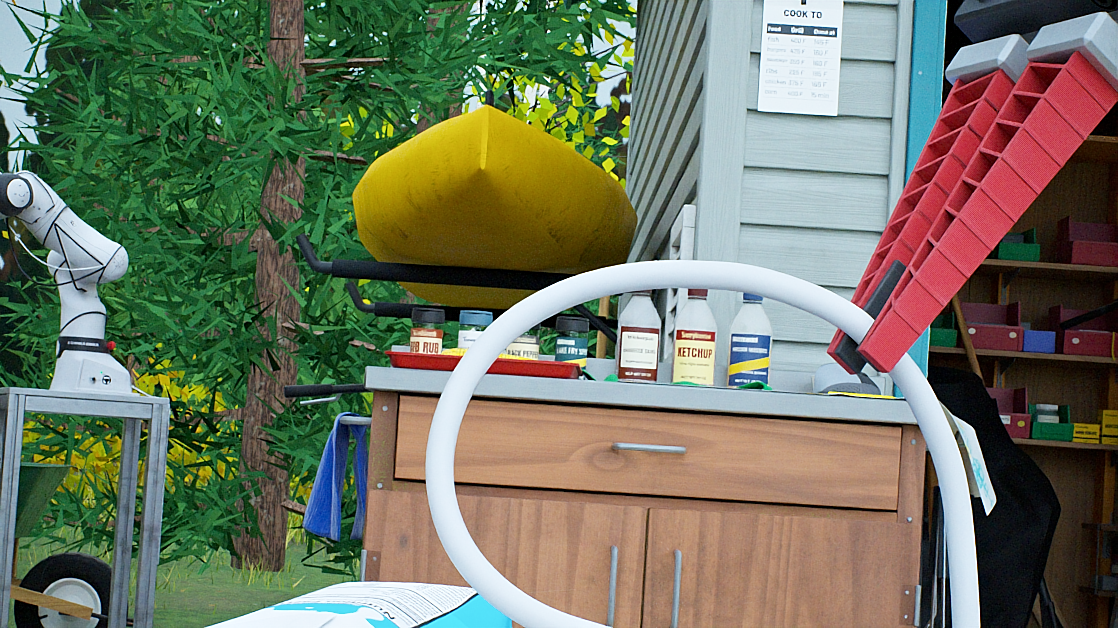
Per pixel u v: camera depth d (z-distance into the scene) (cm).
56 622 770.5
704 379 387.5
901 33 405.4
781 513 343.0
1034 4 62.9
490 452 341.4
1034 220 827.3
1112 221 819.5
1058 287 825.8
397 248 521.3
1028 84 61.9
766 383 389.1
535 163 473.2
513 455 341.4
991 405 762.2
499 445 341.4
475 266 532.4
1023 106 61.8
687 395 340.1
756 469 341.4
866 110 406.3
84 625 770.7
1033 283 825.8
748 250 404.6
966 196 60.8
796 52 406.5
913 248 61.5
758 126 406.4
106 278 572.7
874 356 59.0
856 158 405.8
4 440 554.3
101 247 571.4
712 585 340.3
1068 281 825.9
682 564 340.5
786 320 403.9
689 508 343.0
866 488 341.3
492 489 343.0
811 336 403.7
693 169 440.1
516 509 340.9
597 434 341.6
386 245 531.3
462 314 388.5
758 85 406.5
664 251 533.0
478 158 457.9
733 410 340.0
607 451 341.5
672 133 530.4
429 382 340.0
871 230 405.0
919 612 340.0
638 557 340.5
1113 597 818.8
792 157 405.7
